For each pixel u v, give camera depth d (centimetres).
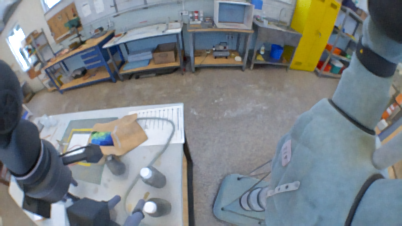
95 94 206.4
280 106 180.7
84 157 13.9
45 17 104.3
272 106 180.6
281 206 22.3
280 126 159.1
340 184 12.8
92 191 38.4
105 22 177.4
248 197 76.6
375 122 13.2
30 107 200.9
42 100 214.5
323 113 22.9
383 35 5.2
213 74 226.9
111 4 153.0
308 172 19.2
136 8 172.7
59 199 8.8
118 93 203.6
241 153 139.1
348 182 11.9
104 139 51.8
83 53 156.6
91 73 226.4
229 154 138.8
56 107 190.9
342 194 11.4
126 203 37.9
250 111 175.1
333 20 140.3
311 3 128.6
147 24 202.1
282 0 162.5
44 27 120.1
